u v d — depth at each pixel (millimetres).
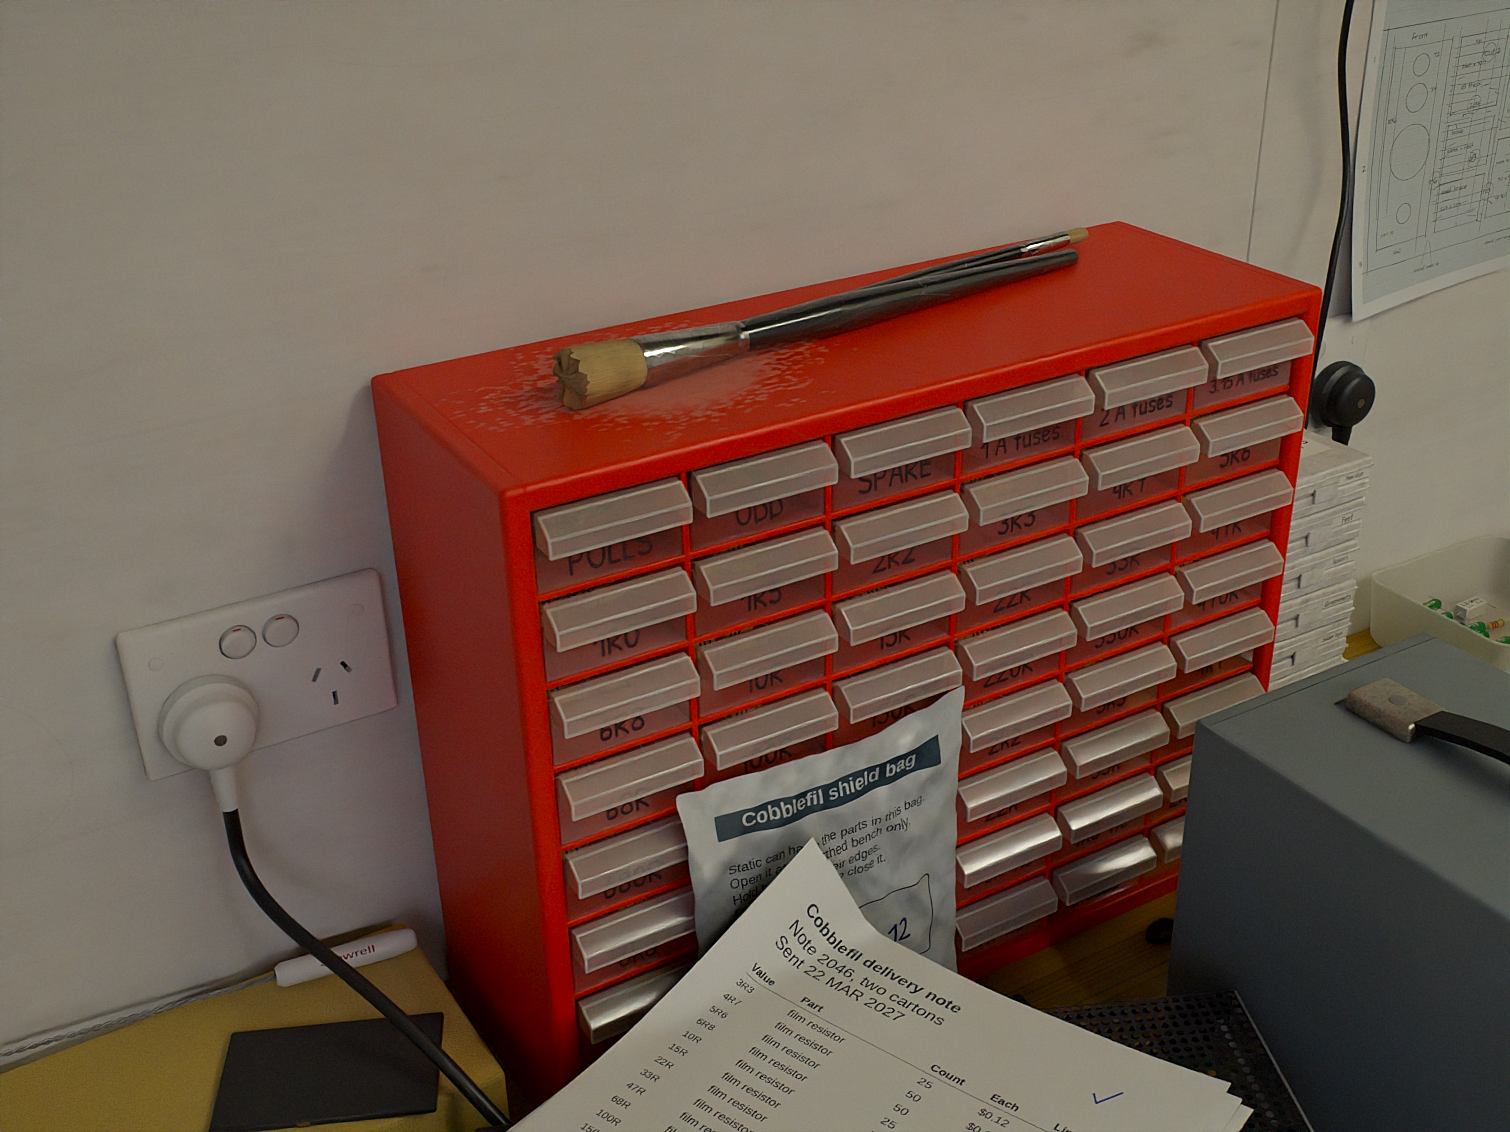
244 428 712
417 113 698
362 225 704
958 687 766
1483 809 667
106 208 650
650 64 743
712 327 714
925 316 778
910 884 785
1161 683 862
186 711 721
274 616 743
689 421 671
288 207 685
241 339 696
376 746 806
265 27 654
